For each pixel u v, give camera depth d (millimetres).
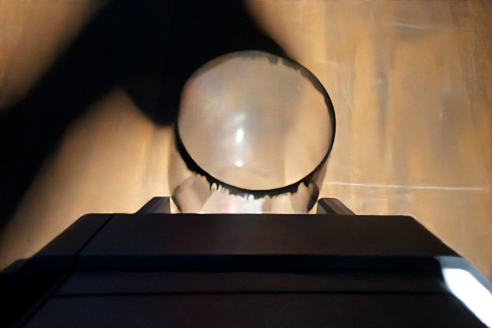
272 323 54
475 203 249
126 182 231
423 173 255
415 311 58
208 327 53
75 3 286
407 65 294
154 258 69
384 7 318
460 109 280
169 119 252
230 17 296
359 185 246
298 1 311
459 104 282
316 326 54
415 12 319
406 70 291
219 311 56
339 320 55
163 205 142
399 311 58
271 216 89
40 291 69
